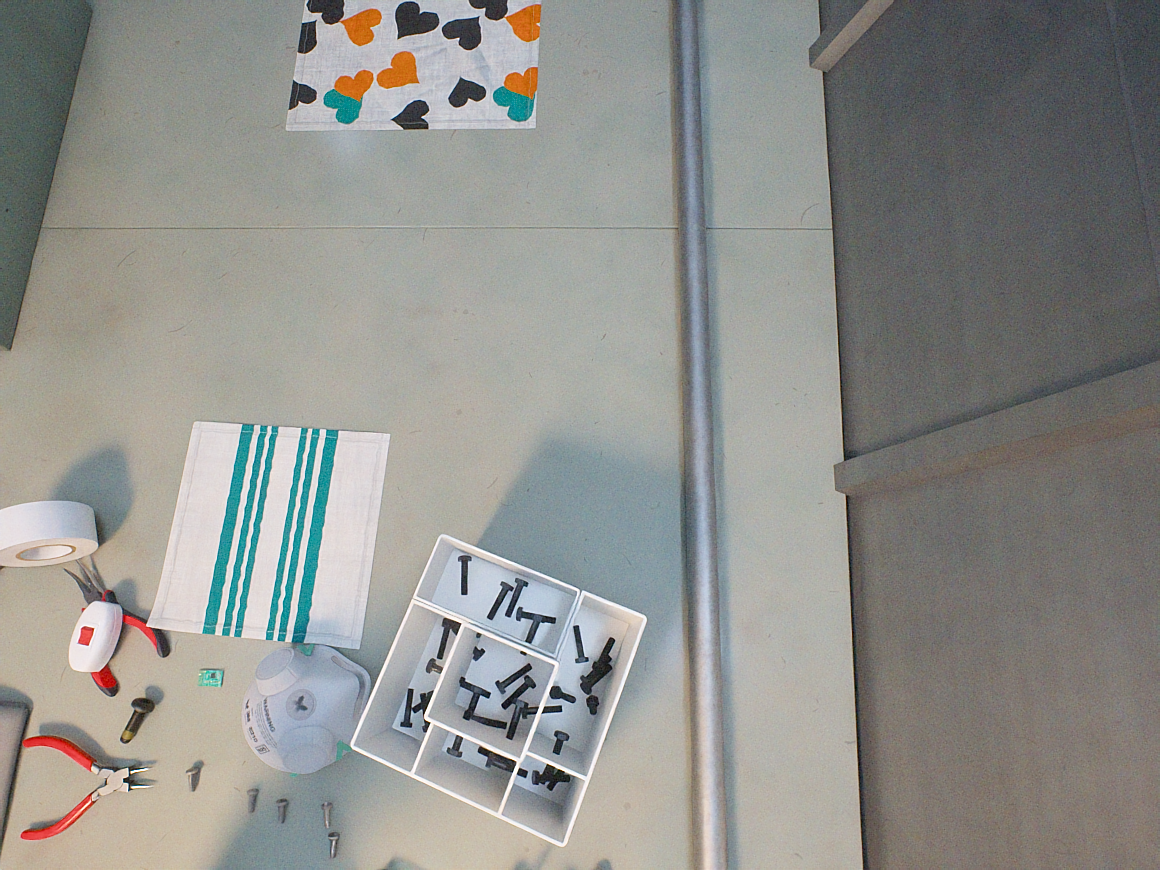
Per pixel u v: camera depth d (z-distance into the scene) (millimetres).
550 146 706
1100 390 400
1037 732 428
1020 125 488
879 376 587
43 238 726
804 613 577
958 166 534
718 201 676
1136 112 417
